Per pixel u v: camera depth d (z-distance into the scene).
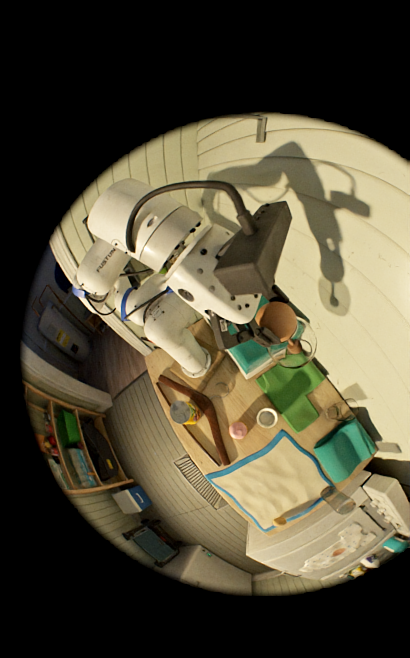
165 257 0.106
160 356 0.610
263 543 0.316
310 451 0.493
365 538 0.217
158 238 0.089
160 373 0.581
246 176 0.262
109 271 0.107
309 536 0.303
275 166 0.184
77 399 0.739
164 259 0.107
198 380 0.570
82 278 0.077
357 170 0.086
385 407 0.387
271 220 0.092
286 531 0.363
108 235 0.061
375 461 0.544
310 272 0.387
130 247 0.080
